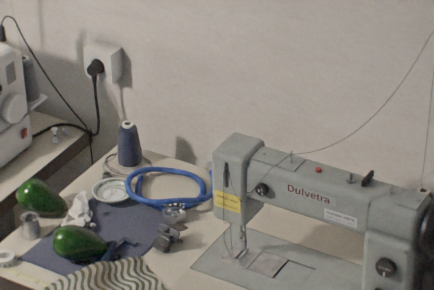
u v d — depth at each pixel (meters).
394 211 2.394
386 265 2.424
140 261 2.681
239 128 2.946
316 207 2.487
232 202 2.586
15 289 2.650
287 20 2.726
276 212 2.829
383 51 2.638
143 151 3.046
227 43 2.842
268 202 2.548
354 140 2.791
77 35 3.068
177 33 2.903
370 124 2.747
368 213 2.427
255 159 2.528
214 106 2.953
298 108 2.828
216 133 2.991
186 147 3.063
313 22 2.694
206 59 2.896
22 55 2.987
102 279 2.619
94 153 3.240
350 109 2.755
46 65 3.174
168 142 3.086
